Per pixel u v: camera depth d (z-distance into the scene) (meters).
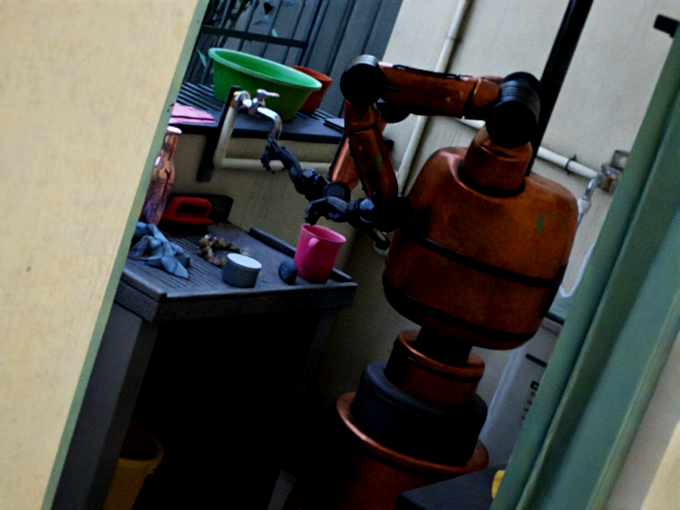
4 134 0.678
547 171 4.277
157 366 4.067
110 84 0.721
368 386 3.490
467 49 4.408
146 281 3.203
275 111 4.188
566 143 4.242
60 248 0.742
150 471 3.495
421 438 3.429
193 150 3.828
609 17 4.159
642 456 1.709
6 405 0.757
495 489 2.426
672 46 1.627
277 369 3.849
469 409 3.494
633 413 1.671
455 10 4.426
